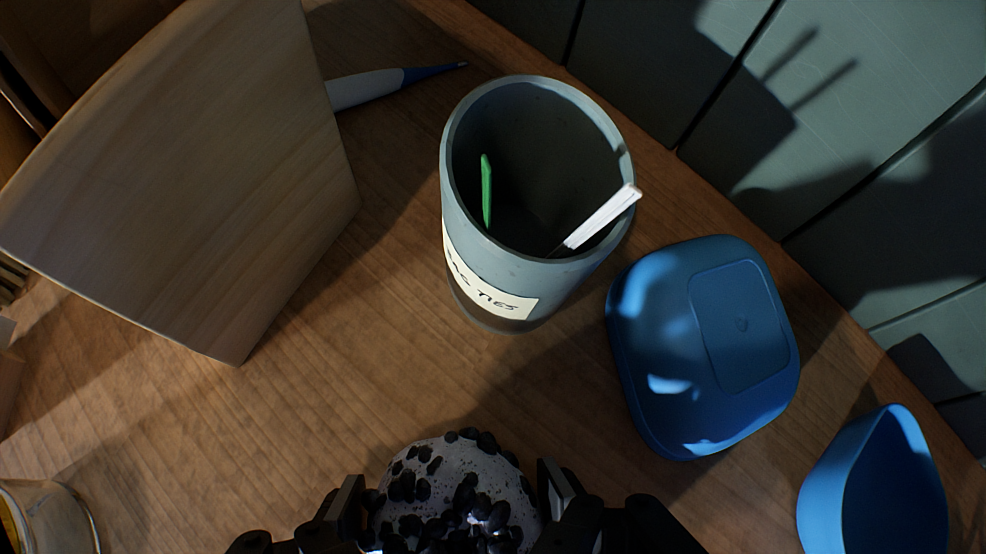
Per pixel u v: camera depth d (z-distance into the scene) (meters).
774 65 0.172
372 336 0.182
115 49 0.155
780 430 0.193
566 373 0.189
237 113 0.104
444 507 0.133
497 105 0.147
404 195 0.212
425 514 0.131
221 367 0.163
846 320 0.229
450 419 0.173
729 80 0.195
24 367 0.137
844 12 0.134
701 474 0.179
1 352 0.124
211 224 0.113
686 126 0.232
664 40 0.204
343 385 0.171
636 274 0.185
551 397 0.184
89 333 0.154
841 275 0.215
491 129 0.157
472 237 0.116
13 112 0.088
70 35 0.129
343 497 0.127
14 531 0.080
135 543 0.126
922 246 0.164
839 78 0.152
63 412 0.137
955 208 0.140
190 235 0.107
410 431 0.169
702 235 0.234
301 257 0.173
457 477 0.137
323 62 0.239
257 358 0.168
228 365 0.164
